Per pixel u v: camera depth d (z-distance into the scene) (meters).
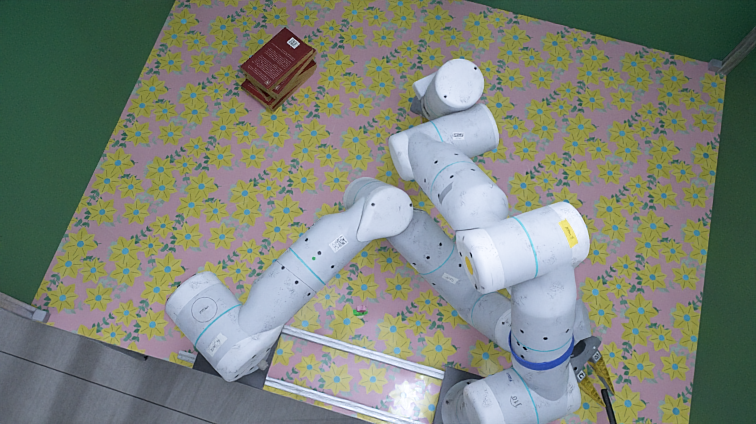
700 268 1.766
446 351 1.666
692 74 1.976
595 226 1.797
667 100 1.942
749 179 1.662
